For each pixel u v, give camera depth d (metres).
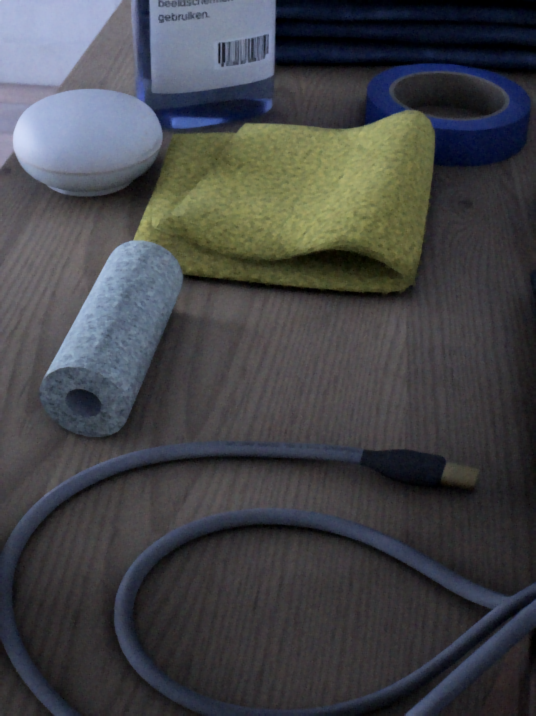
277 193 0.563
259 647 0.307
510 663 0.230
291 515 0.361
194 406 0.433
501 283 0.510
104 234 0.570
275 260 0.511
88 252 0.553
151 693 0.288
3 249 0.556
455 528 0.354
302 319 0.491
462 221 0.571
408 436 0.408
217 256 0.531
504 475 0.379
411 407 0.425
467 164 0.631
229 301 0.508
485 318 0.483
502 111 0.647
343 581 0.334
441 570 0.326
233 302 0.507
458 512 0.362
